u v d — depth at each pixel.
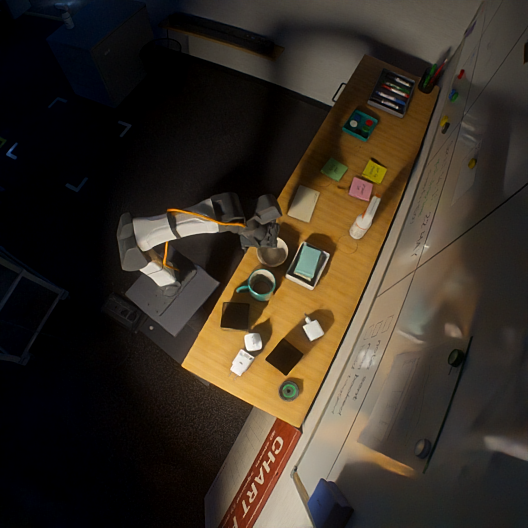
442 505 0.229
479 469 0.215
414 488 0.280
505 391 0.234
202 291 1.151
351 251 1.144
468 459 0.233
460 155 0.666
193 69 2.439
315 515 0.395
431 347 0.410
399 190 1.231
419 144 1.309
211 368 1.007
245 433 1.534
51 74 2.426
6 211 2.005
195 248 1.962
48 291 1.675
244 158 2.173
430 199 0.769
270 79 2.310
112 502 1.502
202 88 2.371
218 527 1.084
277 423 1.185
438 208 0.670
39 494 1.481
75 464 1.552
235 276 1.102
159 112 2.286
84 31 1.791
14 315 1.624
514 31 0.575
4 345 1.570
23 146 2.178
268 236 0.892
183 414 1.670
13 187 2.065
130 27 1.911
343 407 0.650
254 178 2.126
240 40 1.942
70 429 1.610
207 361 1.014
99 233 1.973
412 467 0.304
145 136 2.213
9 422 1.594
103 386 1.694
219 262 1.940
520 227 0.321
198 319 1.506
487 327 0.306
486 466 0.209
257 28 1.952
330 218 1.181
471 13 1.280
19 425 1.594
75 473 1.537
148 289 1.146
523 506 0.157
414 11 1.420
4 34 2.652
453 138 0.789
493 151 0.484
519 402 0.212
